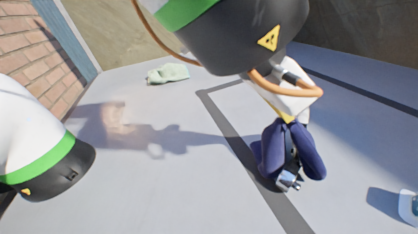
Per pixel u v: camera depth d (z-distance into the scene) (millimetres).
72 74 1116
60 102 904
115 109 545
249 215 233
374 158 278
